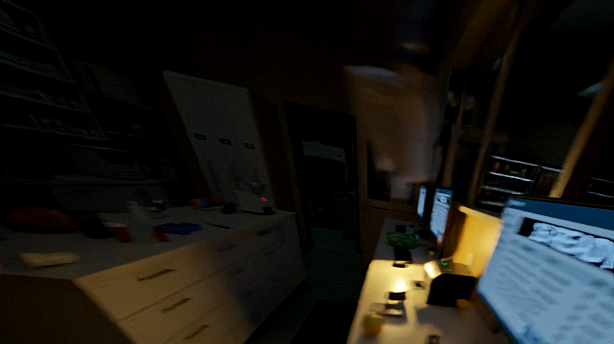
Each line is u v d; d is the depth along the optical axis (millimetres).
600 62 2398
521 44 2340
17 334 908
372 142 326
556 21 1979
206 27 2668
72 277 774
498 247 625
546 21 2000
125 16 2577
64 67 2292
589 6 1784
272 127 3082
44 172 2020
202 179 3602
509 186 3851
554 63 2534
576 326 353
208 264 1352
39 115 2269
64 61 2416
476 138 3538
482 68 1513
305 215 4046
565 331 374
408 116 222
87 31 2577
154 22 2618
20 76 2141
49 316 867
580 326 346
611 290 301
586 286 339
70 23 2442
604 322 308
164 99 3013
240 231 1585
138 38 2681
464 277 930
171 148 3335
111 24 2604
